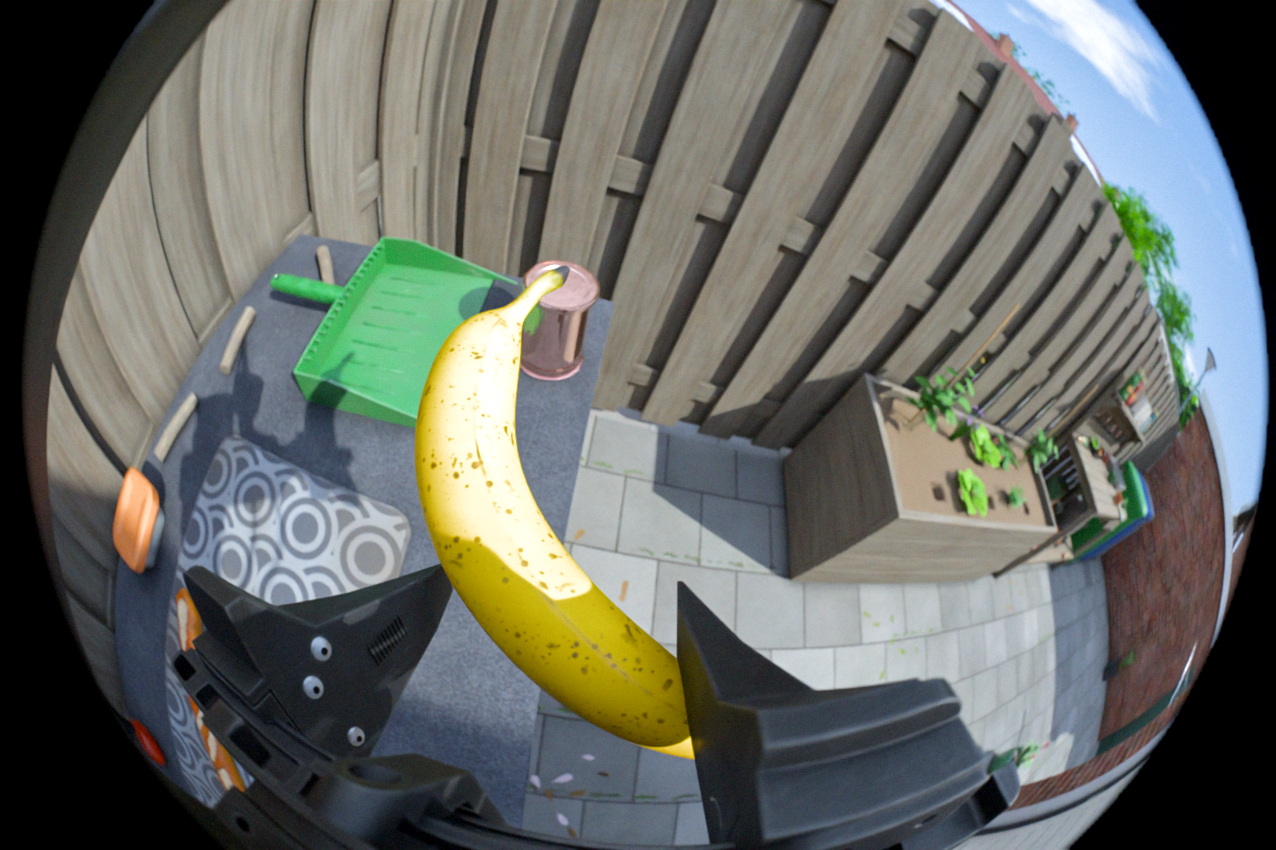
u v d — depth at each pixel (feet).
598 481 5.085
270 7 0.519
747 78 2.489
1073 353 3.725
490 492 0.350
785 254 3.747
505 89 2.656
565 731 3.163
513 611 0.297
